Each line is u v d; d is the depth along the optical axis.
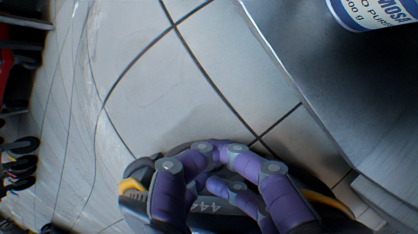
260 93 0.355
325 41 0.207
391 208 0.162
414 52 0.289
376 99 0.246
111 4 0.195
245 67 0.342
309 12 0.198
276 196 0.080
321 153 0.420
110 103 0.205
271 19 0.180
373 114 0.245
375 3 0.147
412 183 0.158
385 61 0.252
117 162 0.184
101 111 0.182
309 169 0.408
